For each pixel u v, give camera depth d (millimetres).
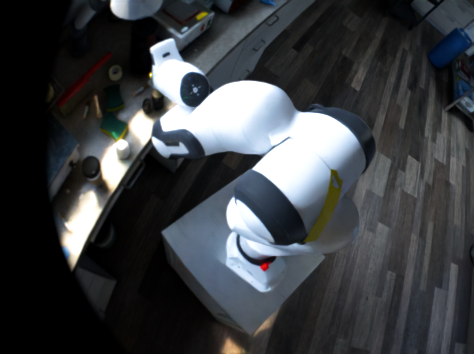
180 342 1021
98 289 648
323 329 1594
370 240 2202
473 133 4146
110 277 842
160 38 891
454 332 2175
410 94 3611
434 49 4420
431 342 1990
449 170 3327
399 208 2560
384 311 1928
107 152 617
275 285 843
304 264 957
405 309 2039
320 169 344
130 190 1259
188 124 419
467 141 3942
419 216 2661
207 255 760
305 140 361
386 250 2242
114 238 1041
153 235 1246
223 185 1700
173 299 1139
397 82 3565
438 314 2191
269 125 357
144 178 1355
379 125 2953
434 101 3905
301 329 1512
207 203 846
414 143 3163
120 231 1108
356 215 439
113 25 765
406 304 2071
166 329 1011
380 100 3169
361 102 2958
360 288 1925
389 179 2664
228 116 355
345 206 428
